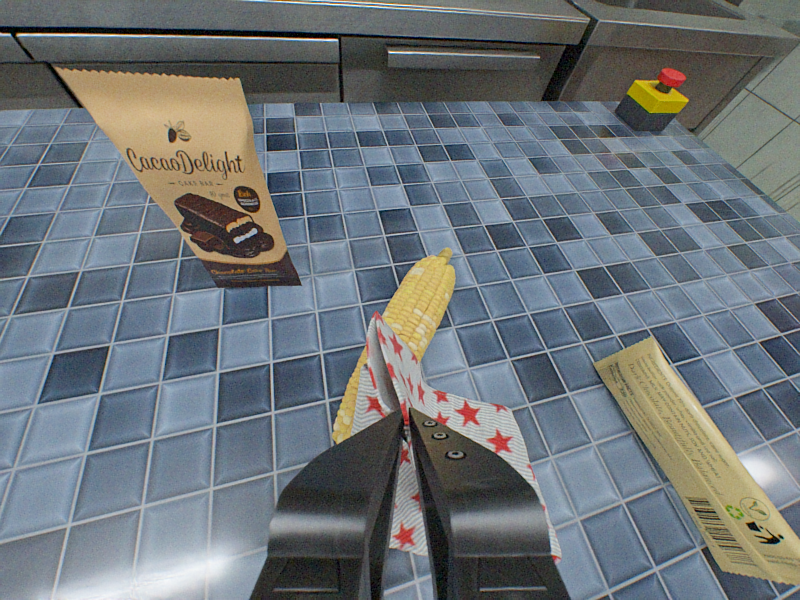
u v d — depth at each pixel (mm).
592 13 557
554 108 540
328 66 523
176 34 427
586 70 631
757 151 1157
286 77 521
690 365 291
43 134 357
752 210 444
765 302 347
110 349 237
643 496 226
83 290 260
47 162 334
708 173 485
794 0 839
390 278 304
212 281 280
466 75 592
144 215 310
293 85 534
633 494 226
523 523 58
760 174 1159
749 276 368
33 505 183
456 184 394
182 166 161
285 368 246
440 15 481
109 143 361
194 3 401
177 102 143
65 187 318
